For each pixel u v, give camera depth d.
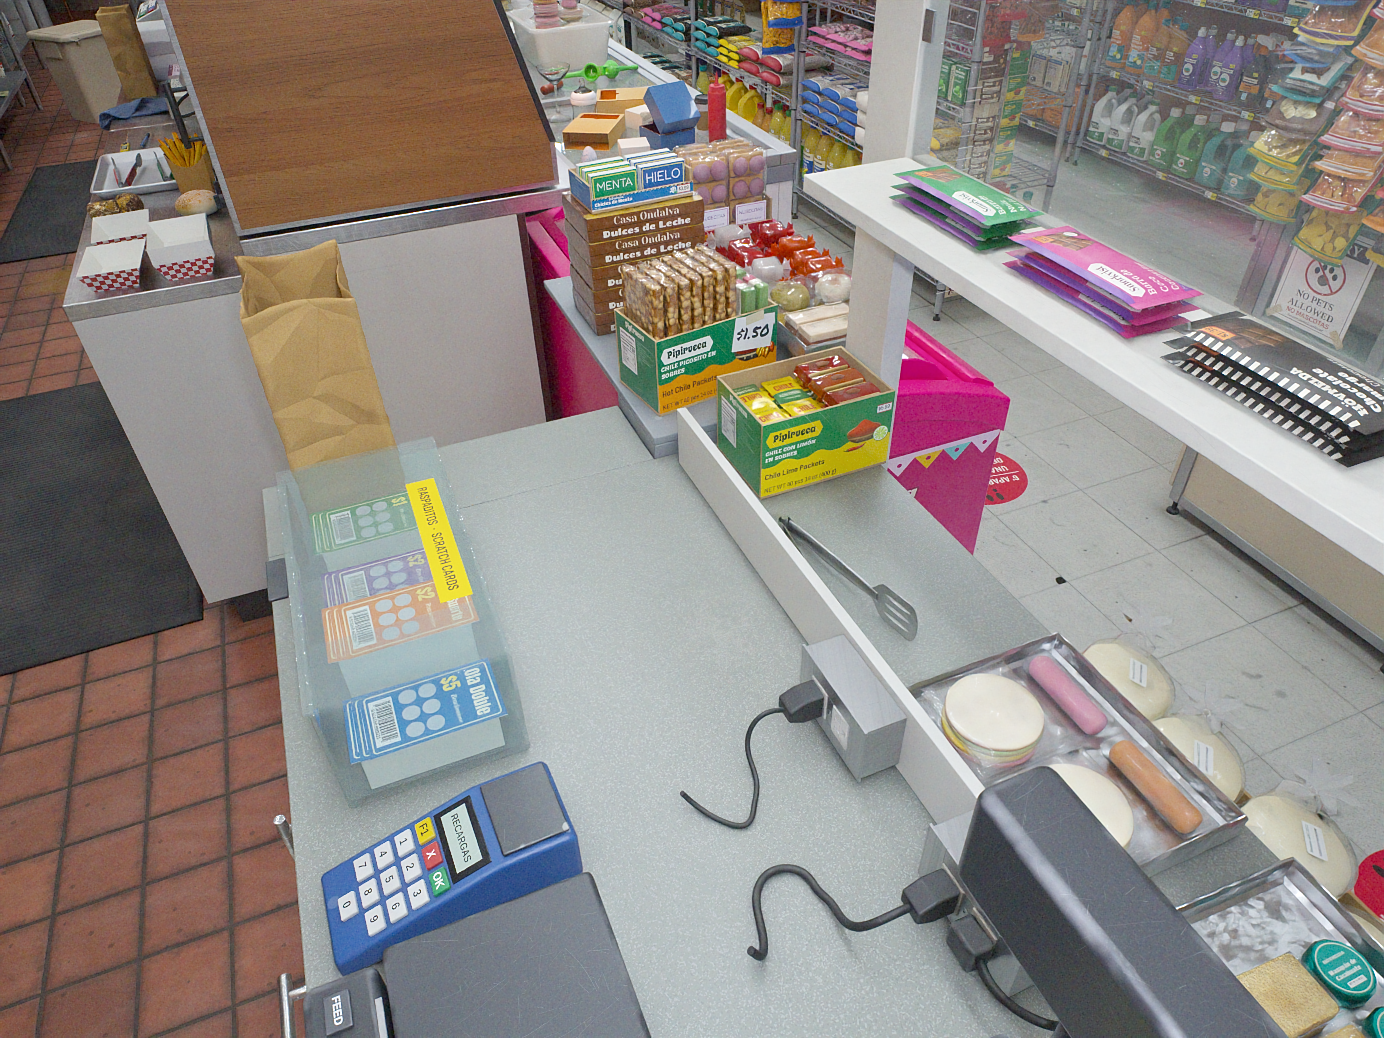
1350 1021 0.671
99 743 2.107
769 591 1.047
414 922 0.714
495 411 2.329
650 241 1.407
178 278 1.903
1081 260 0.720
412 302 2.086
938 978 0.708
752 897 0.757
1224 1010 0.286
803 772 0.857
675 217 1.401
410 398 2.219
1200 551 2.522
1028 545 2.560
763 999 0.699
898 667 0.954
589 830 0.815
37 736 2.127
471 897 0.727
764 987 0.706
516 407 2.345
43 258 4.328
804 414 1.127
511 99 1.922
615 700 0.929
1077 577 2.454
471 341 2.195
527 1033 0.547
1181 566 2.477
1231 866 0.773
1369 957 0.698
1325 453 0.572
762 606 1.029
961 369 1.755
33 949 1.734
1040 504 2.700
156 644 2.350
